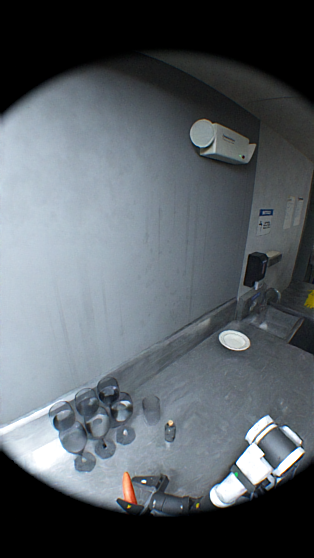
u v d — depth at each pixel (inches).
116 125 20.56
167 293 34.83
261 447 12.40
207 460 24.08
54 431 25.25
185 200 31.21
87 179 20.48
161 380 36.71
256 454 12.18
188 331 41.18
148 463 23.74
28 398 22.61
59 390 25.46
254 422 28.88
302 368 38.70
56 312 22.43
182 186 29.91
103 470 22.56
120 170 22.64
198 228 35.41
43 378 23.41
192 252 36.24
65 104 16.55
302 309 67.39
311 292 79.49
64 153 18.14
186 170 29.49
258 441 12.81
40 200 18.08
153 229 28.57
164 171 26.86
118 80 18.81
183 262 35.33
